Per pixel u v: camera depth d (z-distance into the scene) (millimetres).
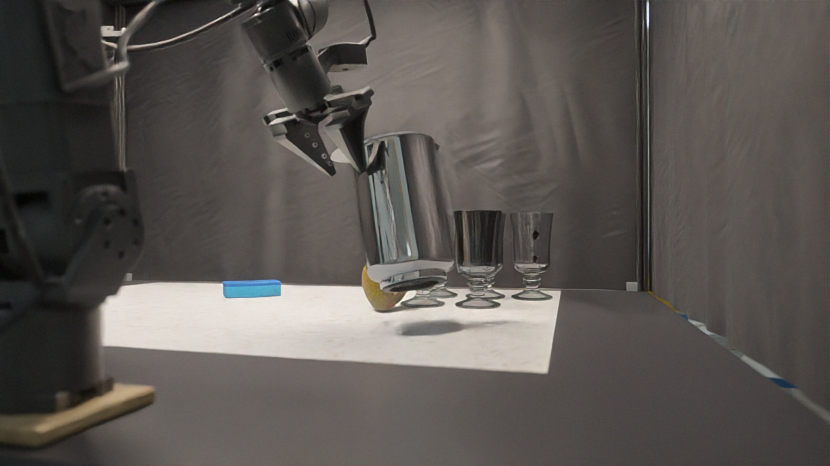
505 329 654
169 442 298
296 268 1326
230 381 425
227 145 1377
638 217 1099
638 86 1099
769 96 448
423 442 297
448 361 487
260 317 760
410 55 1251
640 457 275
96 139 348
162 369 464
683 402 366
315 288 1190
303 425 325
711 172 626
